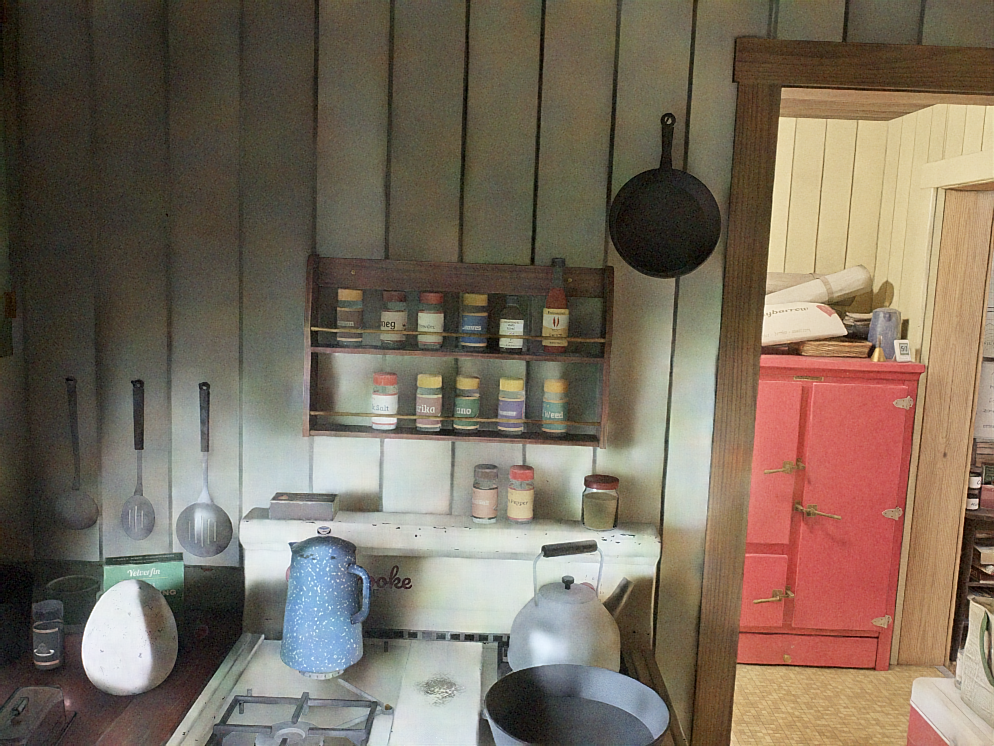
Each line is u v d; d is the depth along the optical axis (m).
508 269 1.670
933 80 1.615
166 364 1.705
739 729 3.167
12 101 1.644
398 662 1.596
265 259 1.679
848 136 3.986
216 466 1.731
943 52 1.609
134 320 1.695
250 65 1.633
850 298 3.913
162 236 1.674
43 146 1.654
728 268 1.661
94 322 1.696
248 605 1.667
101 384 1.711
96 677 1.367
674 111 1.639
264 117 1.645
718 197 1.658
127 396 1.714
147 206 1.667
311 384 1.648
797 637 3.651
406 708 1.413
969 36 1.618
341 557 1.473
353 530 1.616
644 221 1.645
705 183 1.655
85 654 1.376
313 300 1.637
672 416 1.712
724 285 1.668
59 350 1.703
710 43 1.622
